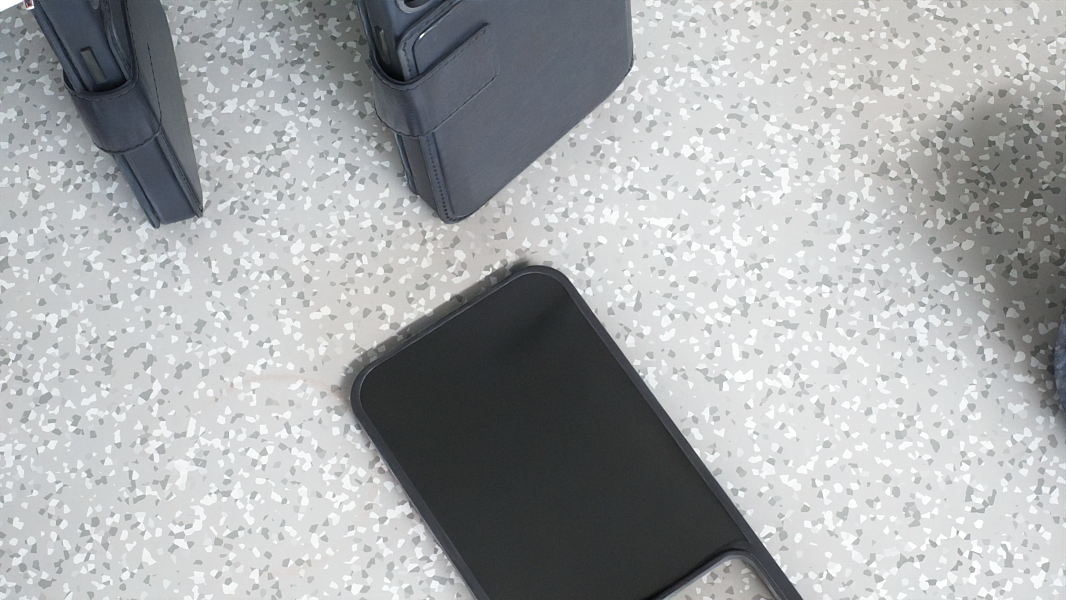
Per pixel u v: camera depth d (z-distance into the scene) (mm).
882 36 641
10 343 620
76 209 637
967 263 609
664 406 598
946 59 636
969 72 634
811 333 604
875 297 607
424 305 616
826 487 585
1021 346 597
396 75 539
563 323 599
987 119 627
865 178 622
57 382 614
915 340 600
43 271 629
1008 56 635
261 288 622
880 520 580
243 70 652
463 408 591
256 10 661
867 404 594
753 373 600
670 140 632
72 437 607
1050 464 583
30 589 589
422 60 529
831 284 609
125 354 616
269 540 590
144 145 565
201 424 606
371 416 592
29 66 659
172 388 611
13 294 627
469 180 604
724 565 578
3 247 633
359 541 588
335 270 622
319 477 597
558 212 625
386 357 599
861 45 640
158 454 603
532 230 623
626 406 588
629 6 603
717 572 577
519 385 593
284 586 584
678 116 635
